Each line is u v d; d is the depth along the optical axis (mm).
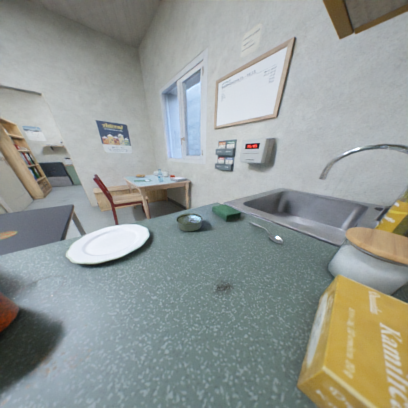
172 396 129
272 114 911
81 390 132
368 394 95
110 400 127
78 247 315
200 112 1453
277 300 217
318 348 131
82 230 1114
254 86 953
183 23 1272
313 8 660
